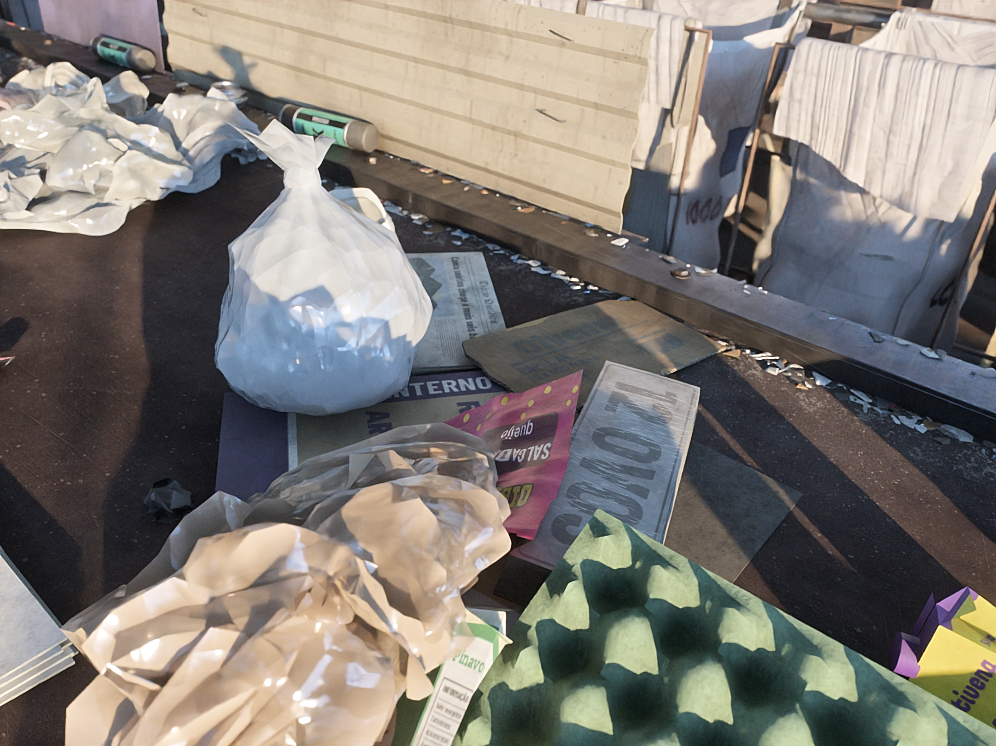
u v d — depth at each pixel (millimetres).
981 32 1944
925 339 1972
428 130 1324
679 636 470
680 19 1781
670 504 588
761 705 417
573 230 1130
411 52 1285
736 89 2062
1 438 738
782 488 731
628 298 1031
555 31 1100
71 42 2022
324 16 1391
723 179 2270
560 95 1133
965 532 696
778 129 1718
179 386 822
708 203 2247
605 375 722
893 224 1743
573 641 476
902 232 1752
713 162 2192
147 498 652
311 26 1417
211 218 1188
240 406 761
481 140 1263
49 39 1984
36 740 495
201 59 1675
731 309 951
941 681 500
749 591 627
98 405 788
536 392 698
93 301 961
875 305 1862
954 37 1985
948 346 2066
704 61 1796
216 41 1615
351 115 1429
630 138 1089
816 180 1818
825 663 406
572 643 477
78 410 779
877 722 402
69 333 897
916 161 1568
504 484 572
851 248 1824
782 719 392
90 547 631
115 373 836
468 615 436
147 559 624
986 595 636
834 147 1660
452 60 1236
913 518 708
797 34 2286
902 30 2047
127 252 1078
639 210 2049
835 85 1612
